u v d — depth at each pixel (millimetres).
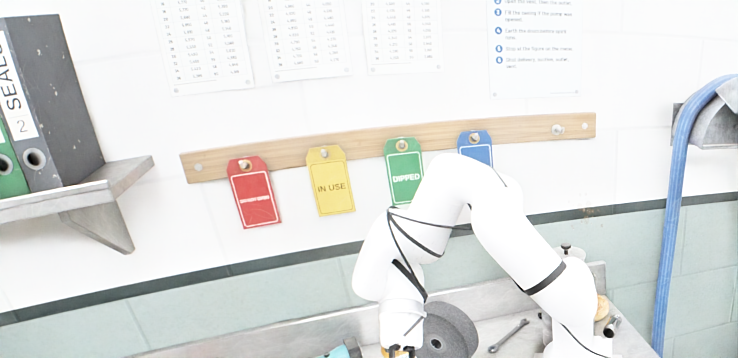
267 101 808
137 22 627
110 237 696
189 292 878
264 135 833
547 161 1178
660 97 1242
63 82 560
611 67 1138
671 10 1135
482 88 1016
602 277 1402
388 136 951
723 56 1268
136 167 671
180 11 656
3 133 480
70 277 730
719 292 1704
